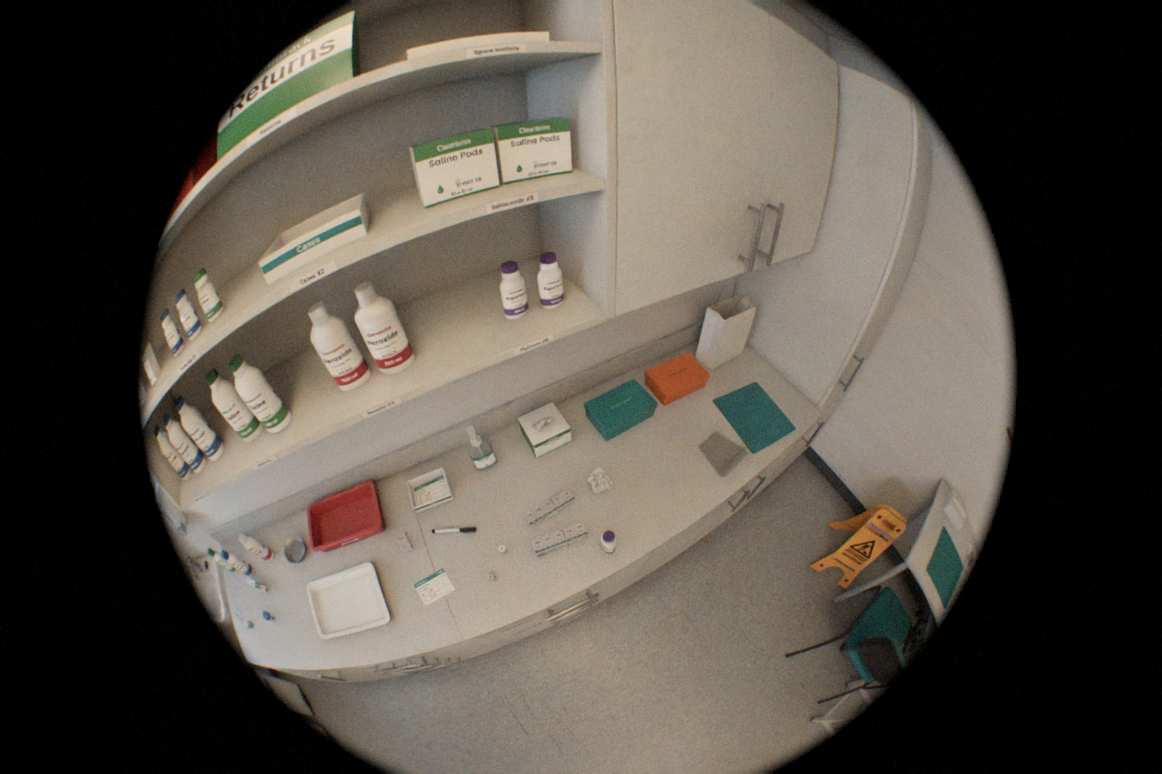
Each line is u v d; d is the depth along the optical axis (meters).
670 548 1.165
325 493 0.901
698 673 1.143
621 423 1.061
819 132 0.574
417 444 0.995
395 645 0.628
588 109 0.410
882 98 0.364
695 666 1.174
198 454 0.365
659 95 0.391
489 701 1.073
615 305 0.640
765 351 1.307
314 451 0.809
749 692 0.998
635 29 0.295
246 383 0.377
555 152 0.461
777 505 1.743
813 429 1.399
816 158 0.634
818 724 0.632
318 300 0.590
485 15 0.362
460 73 0.364
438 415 0.990
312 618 0.622
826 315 0.968
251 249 0.423
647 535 0.870
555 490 0.981
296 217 0.456
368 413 0.505
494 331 0.619
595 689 1.138
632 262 0.591
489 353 0.578
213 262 0.364
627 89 0.368
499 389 1.052
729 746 0.755
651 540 0.859
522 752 0.850
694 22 0.300
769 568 1.486
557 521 0.913
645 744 0.873
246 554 0.704
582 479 1.003
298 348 0.619
